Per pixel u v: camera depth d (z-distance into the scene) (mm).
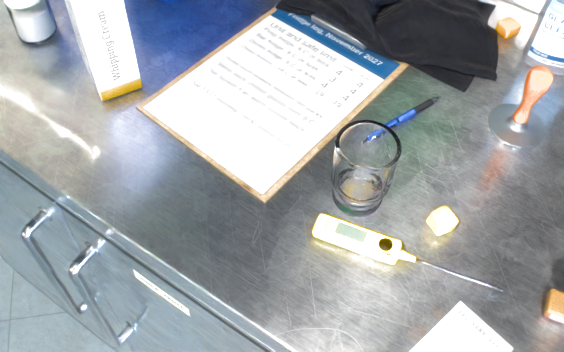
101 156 720
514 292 620
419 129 756
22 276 1450
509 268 637
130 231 657
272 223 667
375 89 794
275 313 602
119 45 717
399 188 700
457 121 766
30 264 1229
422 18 838
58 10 891
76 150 725
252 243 651
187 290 647
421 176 711
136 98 780
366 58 829
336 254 645
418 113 773
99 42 698
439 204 687
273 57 826
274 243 652
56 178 699
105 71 736
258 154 721
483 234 663
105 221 665
